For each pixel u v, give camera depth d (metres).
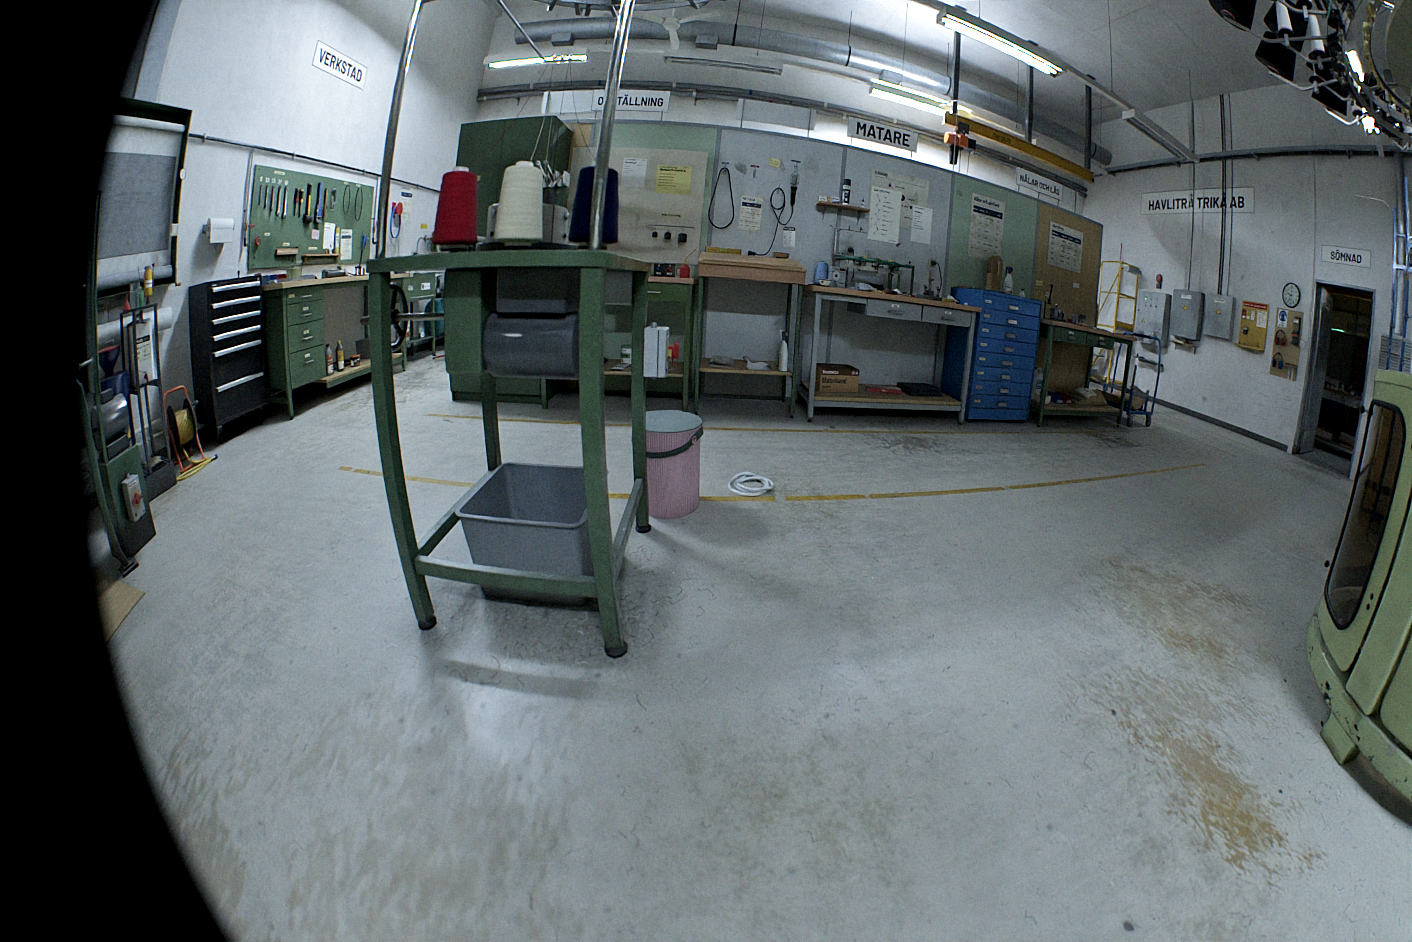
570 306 0.945
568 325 0.929
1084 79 4.001
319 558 0.757
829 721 0.953
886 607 1.413
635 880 0.499
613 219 0.906
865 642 1.243
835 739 0.904
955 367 4.104
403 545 0.761
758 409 3.550
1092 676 1.098
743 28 5.073
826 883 0.575
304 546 0.745
